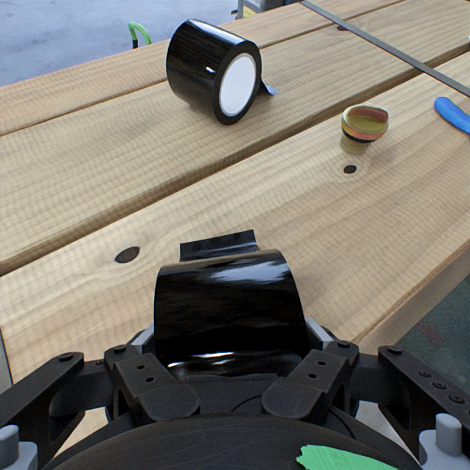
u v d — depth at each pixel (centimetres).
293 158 30.1
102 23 192.7
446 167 29.9
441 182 28.8
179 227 25.1
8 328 20.2
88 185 27.4
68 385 9.2
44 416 7.6
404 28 47.0
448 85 38.1
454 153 31.1
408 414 9.1
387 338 55.0
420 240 25.0
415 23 48.2
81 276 22.4
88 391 9.5
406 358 9.4
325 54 41.9
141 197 27.4
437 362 83.6
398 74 39.5
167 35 185.9
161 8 207.5
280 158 30.0
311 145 31.2
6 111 33.0
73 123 32.2
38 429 7.4
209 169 30.3
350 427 6.1
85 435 17.0
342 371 7.9
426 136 32.5
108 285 22.1
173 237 24.5
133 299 21.5
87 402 9.5
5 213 25.4
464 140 32.3
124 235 24.5
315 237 24.9
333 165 29.7
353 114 27.7
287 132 33.9
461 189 28.3
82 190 27.0
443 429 6.1
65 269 22.7
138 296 21.7
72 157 29.3
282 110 34.4
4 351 19.3
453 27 47.7
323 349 10.2
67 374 8.8
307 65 40.1
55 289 21.8
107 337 20.0
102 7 206.0
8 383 18.3
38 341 19.8
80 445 5.7
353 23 47.6
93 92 35.4
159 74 37.9
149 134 31.5
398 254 24.2
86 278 22.4
